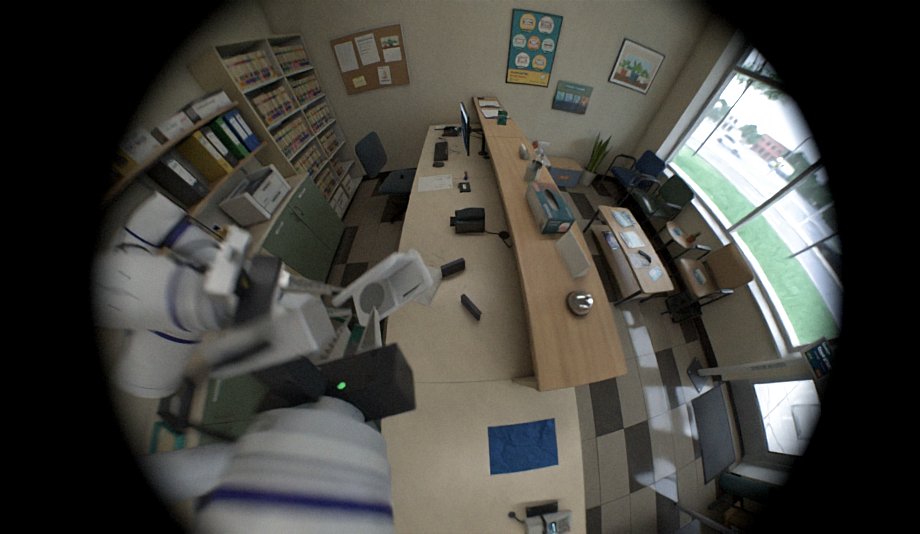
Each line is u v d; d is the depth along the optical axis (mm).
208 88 472
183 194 523
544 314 512
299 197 1273
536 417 655
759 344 777
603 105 1613
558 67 1326
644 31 788
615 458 1016
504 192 758
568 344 471
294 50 849
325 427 72
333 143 1772
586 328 489
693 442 944
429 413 672
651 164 1763
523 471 556
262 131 886
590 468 1007
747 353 874
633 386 1273
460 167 1440
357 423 87
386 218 2193
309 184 1370
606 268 1837
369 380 114
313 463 53
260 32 610
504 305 884
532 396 696
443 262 997
